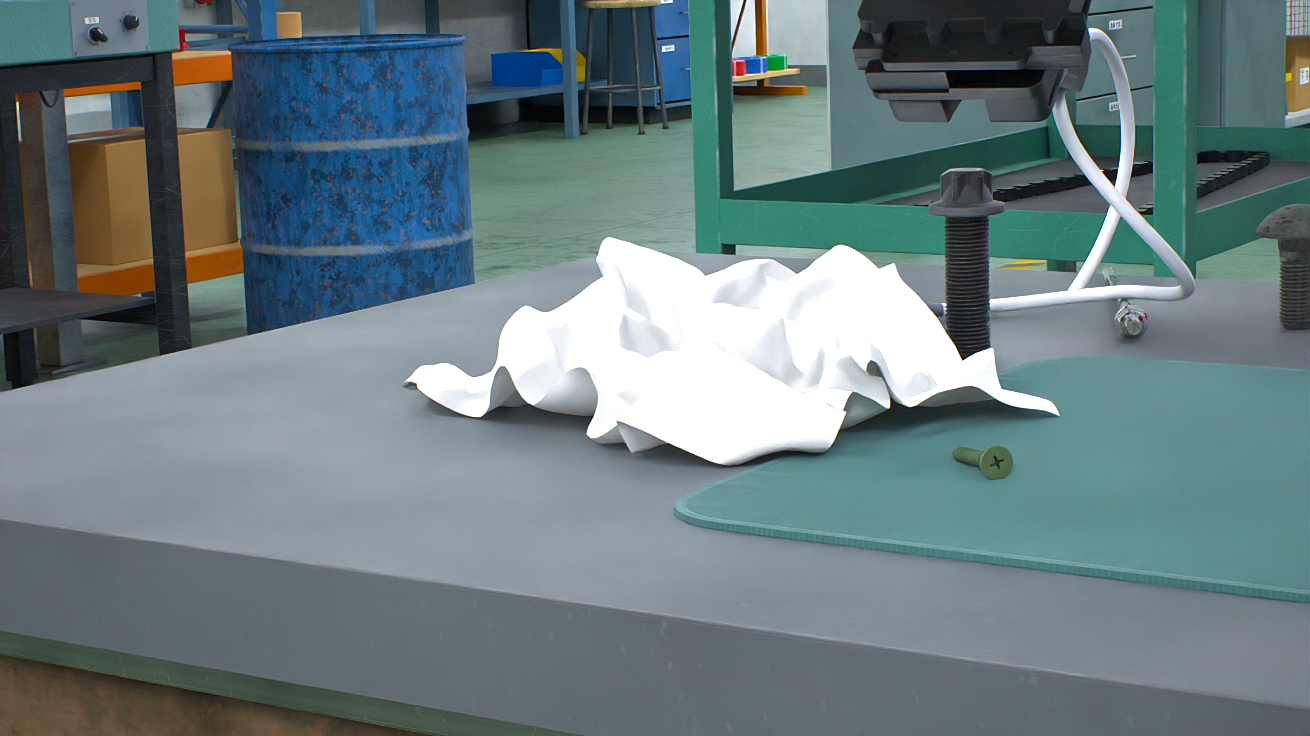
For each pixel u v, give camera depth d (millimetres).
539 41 10041
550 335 822
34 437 811
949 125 6045
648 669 584
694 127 2385
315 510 695
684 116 10055
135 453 781
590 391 792
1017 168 2971
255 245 4730
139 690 694
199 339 4909
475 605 610
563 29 9241
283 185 4656
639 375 798
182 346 4176
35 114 4521
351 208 4635
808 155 8321
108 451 785
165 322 4166
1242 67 6868
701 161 2387
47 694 716
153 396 877
